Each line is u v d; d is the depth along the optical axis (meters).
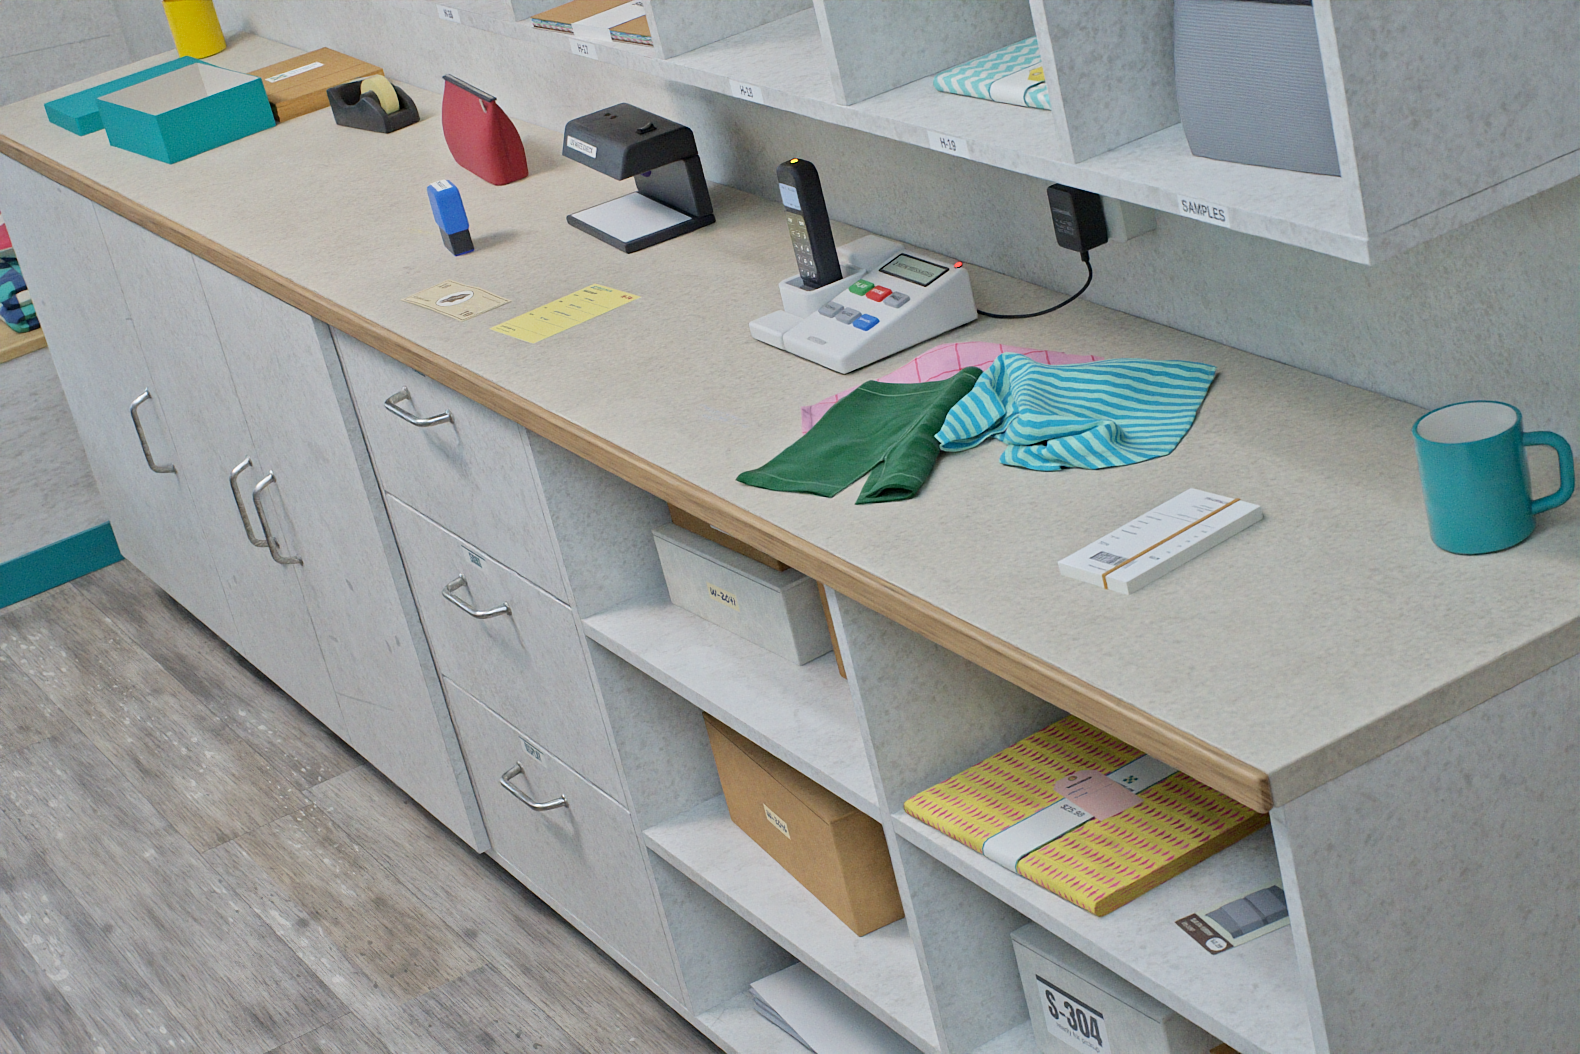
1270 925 2.417
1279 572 2.348
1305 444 2.559
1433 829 2.174
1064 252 3.006
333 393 3.689
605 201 3.684
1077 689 2.248
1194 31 2.240
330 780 4.502
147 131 4.368
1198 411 2.675
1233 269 2.753
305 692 4.442
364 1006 3.877
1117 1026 2.657
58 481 5.446
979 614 2.399
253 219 3.971
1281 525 2.424
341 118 4.311
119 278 4.437
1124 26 2.316
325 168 4.129
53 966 4.163
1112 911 2.491
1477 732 2.171
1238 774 2.084
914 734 2.715
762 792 3.190
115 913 4.266
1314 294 2.656
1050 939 2.737
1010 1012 2.850
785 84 2.731
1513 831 2.213
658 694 3.341
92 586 5.448
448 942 3.980
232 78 4.482
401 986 3.902
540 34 3.152
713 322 3.185
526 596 3.403
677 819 3.381
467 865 4.163
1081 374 2.724
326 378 3.690
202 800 4.538
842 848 3.024
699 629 3.177
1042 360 2.831
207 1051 3.862
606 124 3.537
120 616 5.286
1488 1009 2.248
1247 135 2.216
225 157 4.311
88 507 5.485
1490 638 2.175
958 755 2.744
